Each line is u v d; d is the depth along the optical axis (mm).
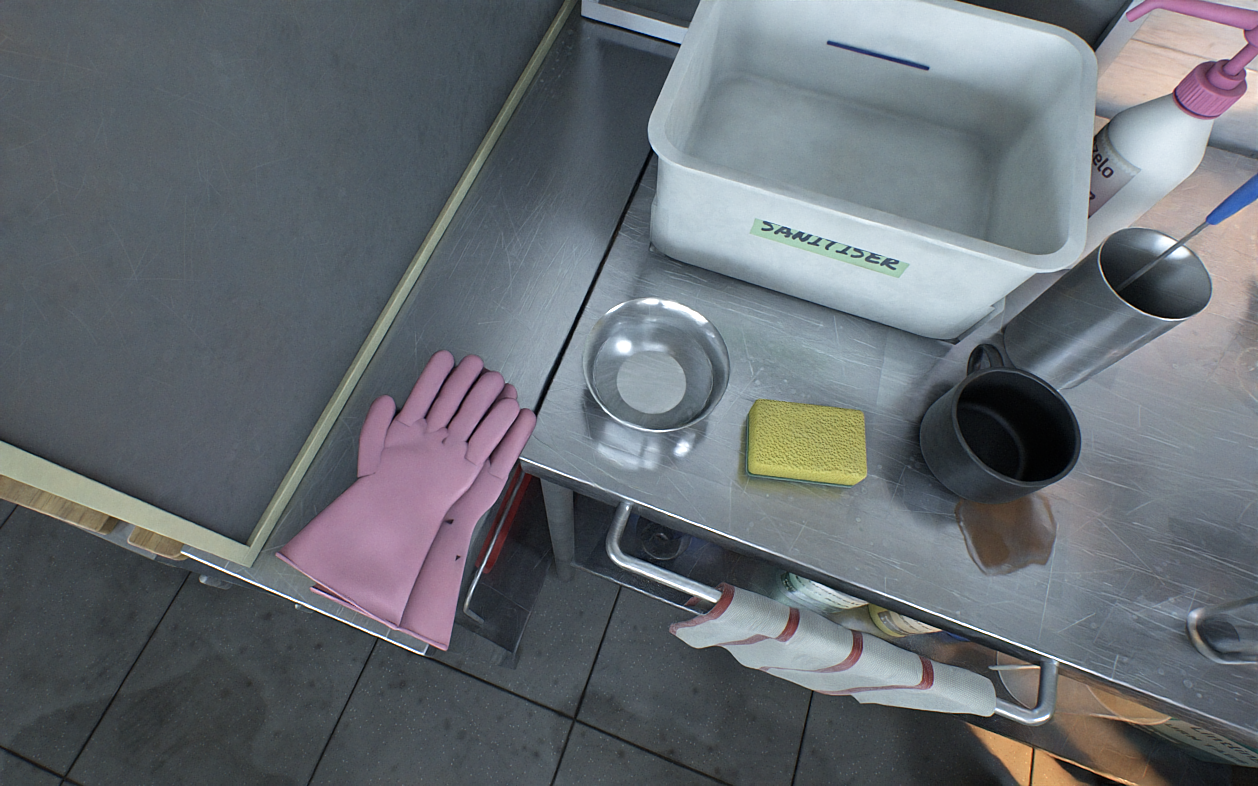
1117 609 541
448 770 1204
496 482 570
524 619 1188
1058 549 560
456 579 537
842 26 652
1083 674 533
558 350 625
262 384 498
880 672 536
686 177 550
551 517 818
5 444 330
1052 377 605
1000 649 556
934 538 561
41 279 330
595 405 603
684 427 543
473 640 722
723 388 559
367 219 560
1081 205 518
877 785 1210
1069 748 1027
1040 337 589
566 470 578
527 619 1189
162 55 355
